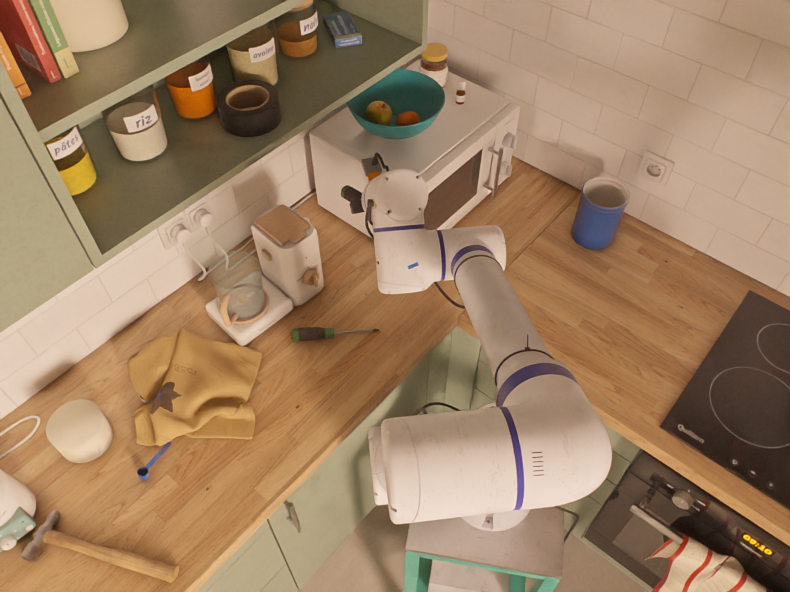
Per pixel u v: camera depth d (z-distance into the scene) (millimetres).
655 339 1616
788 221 1572
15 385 1459
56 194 921
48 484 1384
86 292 1481
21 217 897
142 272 1585
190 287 1720
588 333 1628
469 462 710
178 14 1054
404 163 1618
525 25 1729
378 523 2244
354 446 1677
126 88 934
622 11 1530
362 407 1499
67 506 1354
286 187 1847
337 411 1493
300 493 1556
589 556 2173
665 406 1500
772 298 1697
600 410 1495
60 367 1536
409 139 1676
